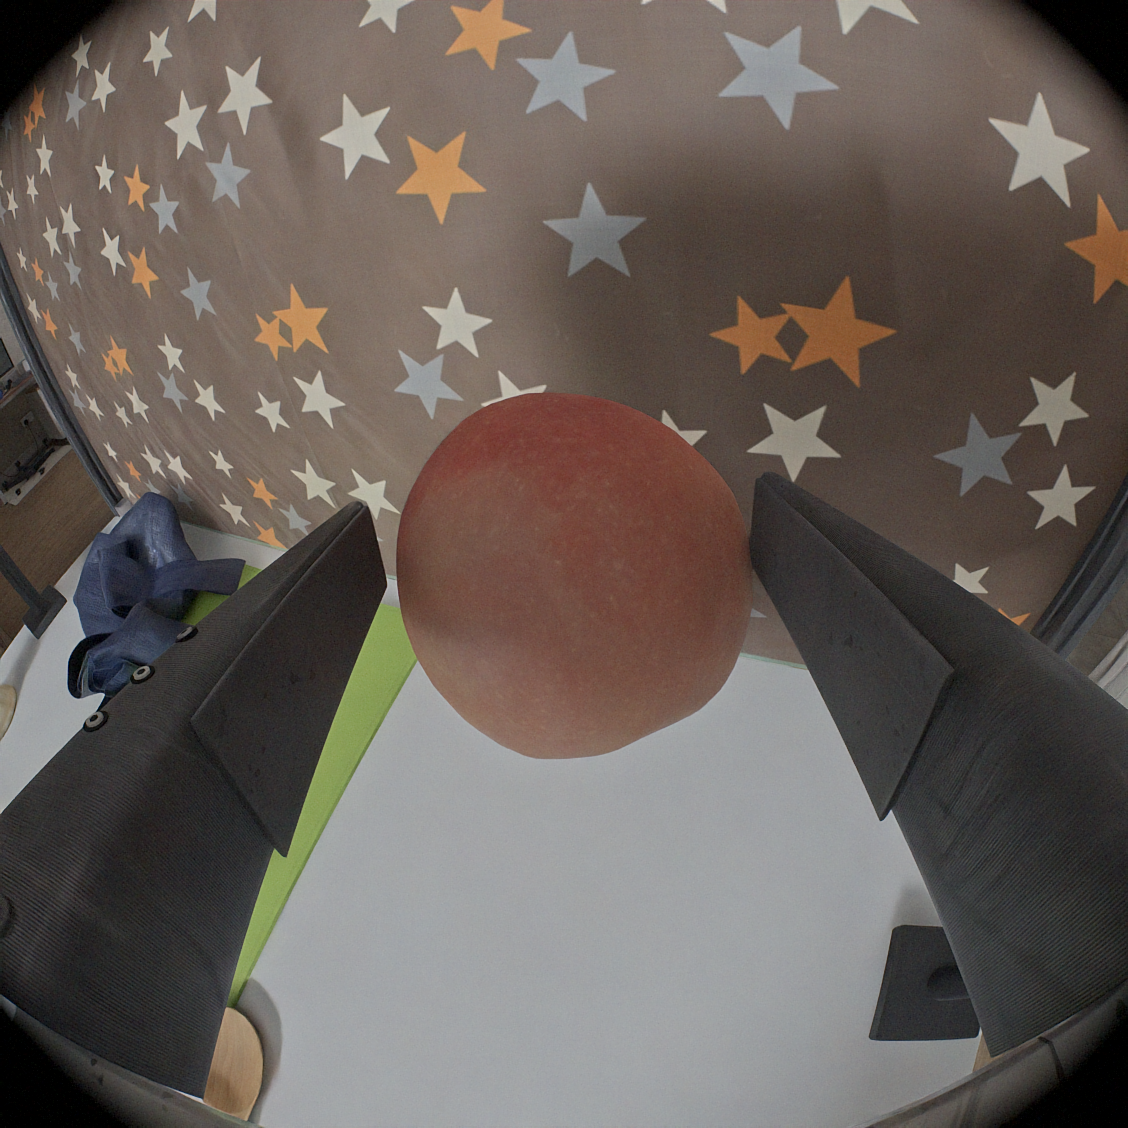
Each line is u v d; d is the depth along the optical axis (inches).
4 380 106.62
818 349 6.81
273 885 9.09
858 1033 6.10
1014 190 3.93
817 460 8.10
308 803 10.51
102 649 10.65
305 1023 7.03
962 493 7.33
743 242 6.13
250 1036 6.48
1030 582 7.77
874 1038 5.74
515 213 6.84
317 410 11.33
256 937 8.19
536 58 4.96
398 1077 6.37
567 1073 6.47
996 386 5.90
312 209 7.56
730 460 8.75
